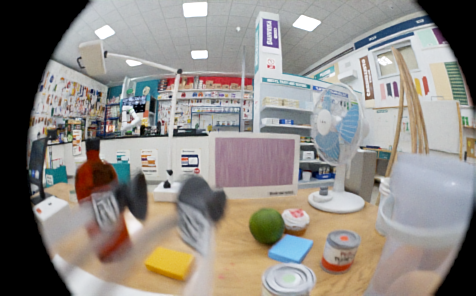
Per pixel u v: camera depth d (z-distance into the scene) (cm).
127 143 304.2
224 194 11.4
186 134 330.1
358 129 49.0
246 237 35.9
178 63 646.1
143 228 33.6
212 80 855.4
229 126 564.2
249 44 526.0
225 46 536.9
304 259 27.3
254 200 60.1
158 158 324.9
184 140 333.3
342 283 18.9
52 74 141.7
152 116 772.9
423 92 197.6
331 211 47.4
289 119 367.4
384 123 330.0
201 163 346.0
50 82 146.3
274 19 335.0
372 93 368.2
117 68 521.7
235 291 19.6
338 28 346.3
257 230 31.3
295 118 370.1
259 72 348.1
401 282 7.4
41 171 17.6
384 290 11.6
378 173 362.0
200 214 7.6
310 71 681.2
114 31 256.5
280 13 329.6
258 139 56.3
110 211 7.6
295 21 360.2
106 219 7.3
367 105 395.9
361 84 405.9
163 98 783.7
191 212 7.9
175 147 330.7
